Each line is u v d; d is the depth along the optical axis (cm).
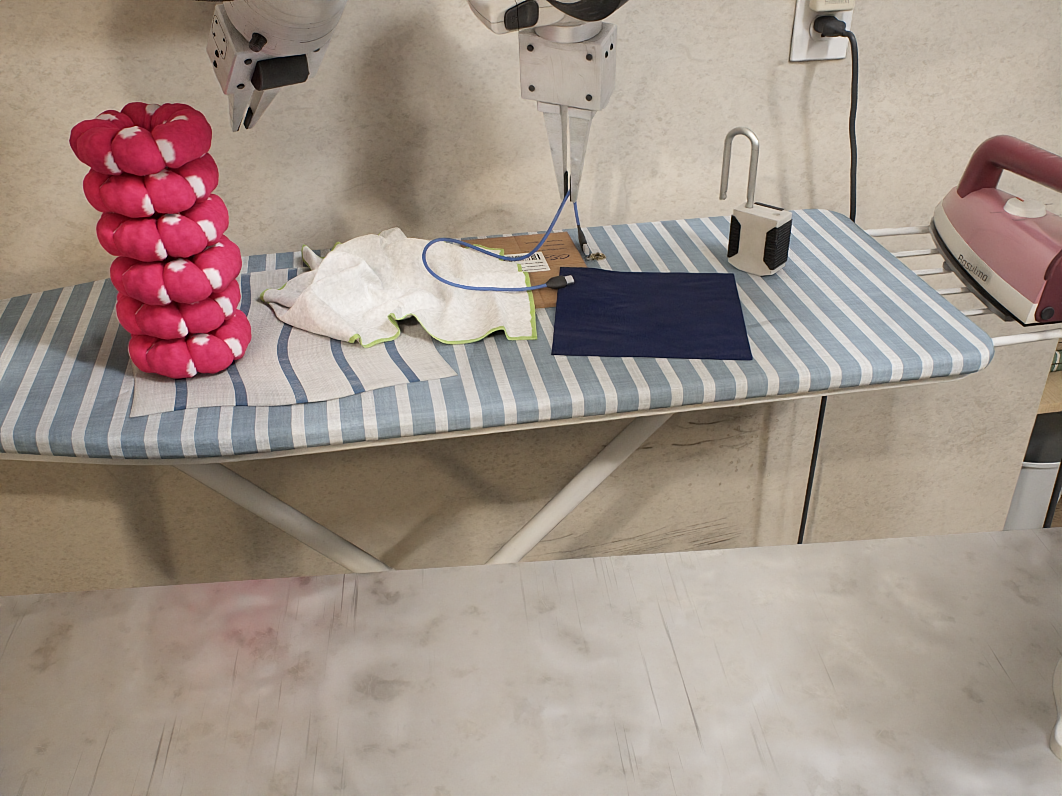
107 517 136.1
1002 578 79.1
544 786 63.6
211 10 106.7
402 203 121.2
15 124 108.9
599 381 92.2
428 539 147.9
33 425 87.1
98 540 137.6
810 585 78.7
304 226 120.5
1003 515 167.1
